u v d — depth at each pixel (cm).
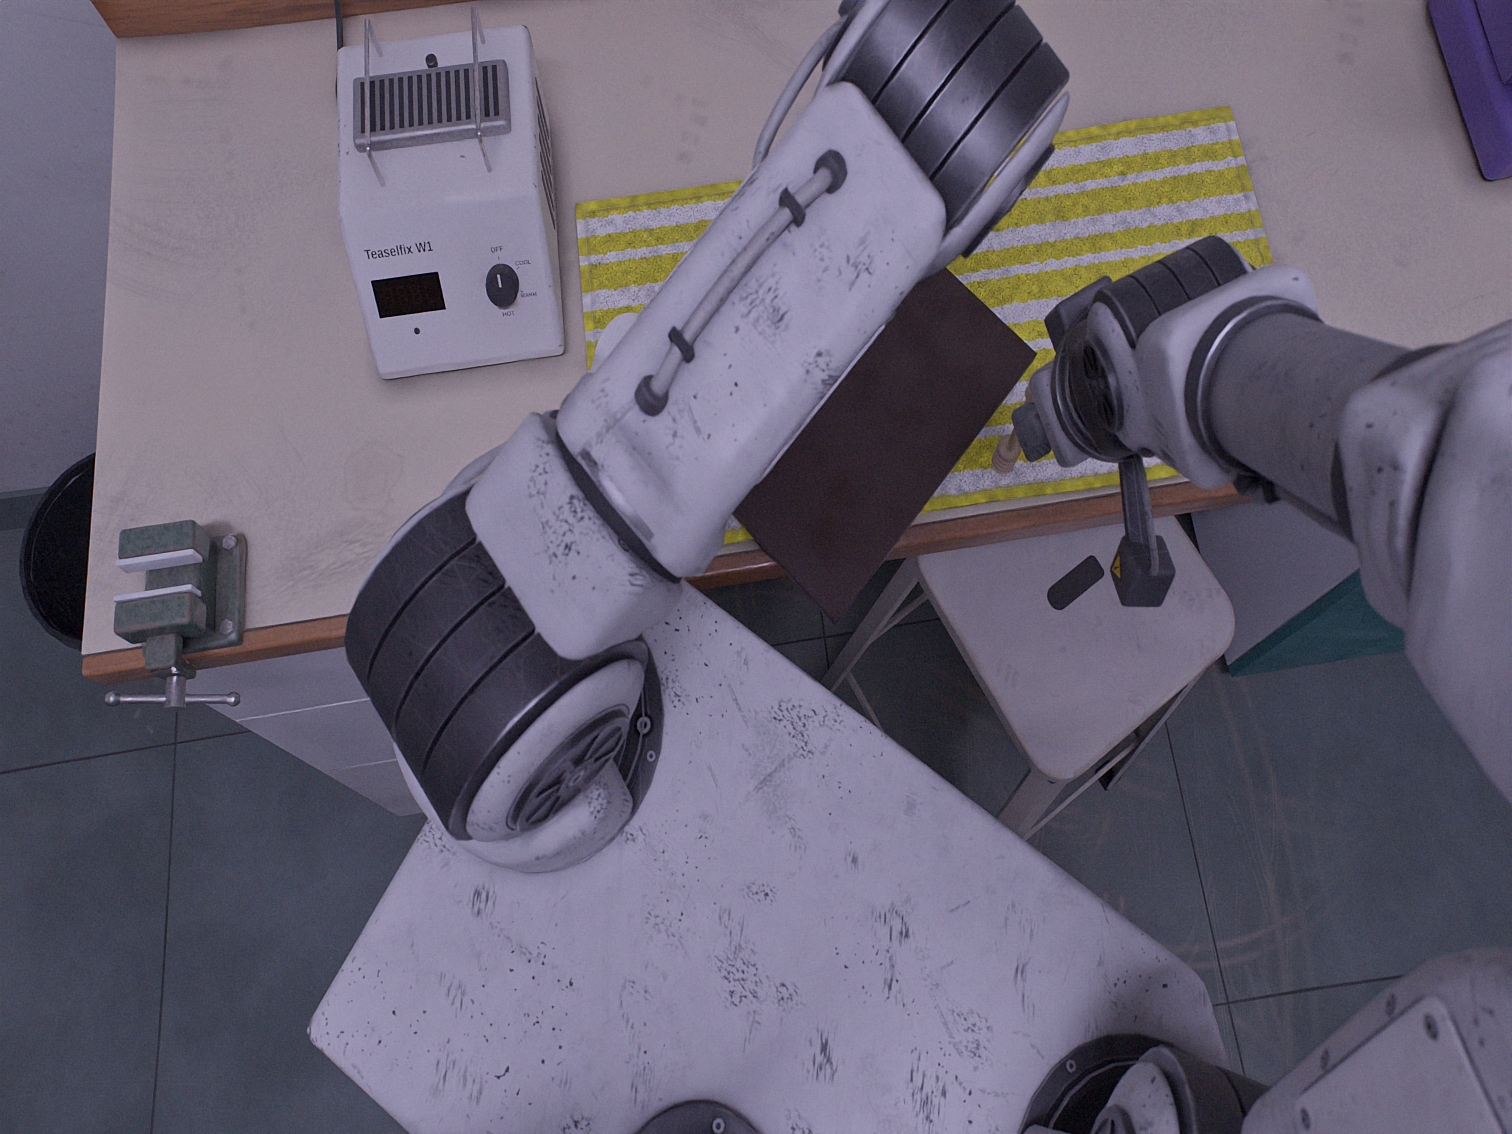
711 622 57.3
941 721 175.9
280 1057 161.5
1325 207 99.9
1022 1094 50.9
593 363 92.8
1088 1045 51.3
